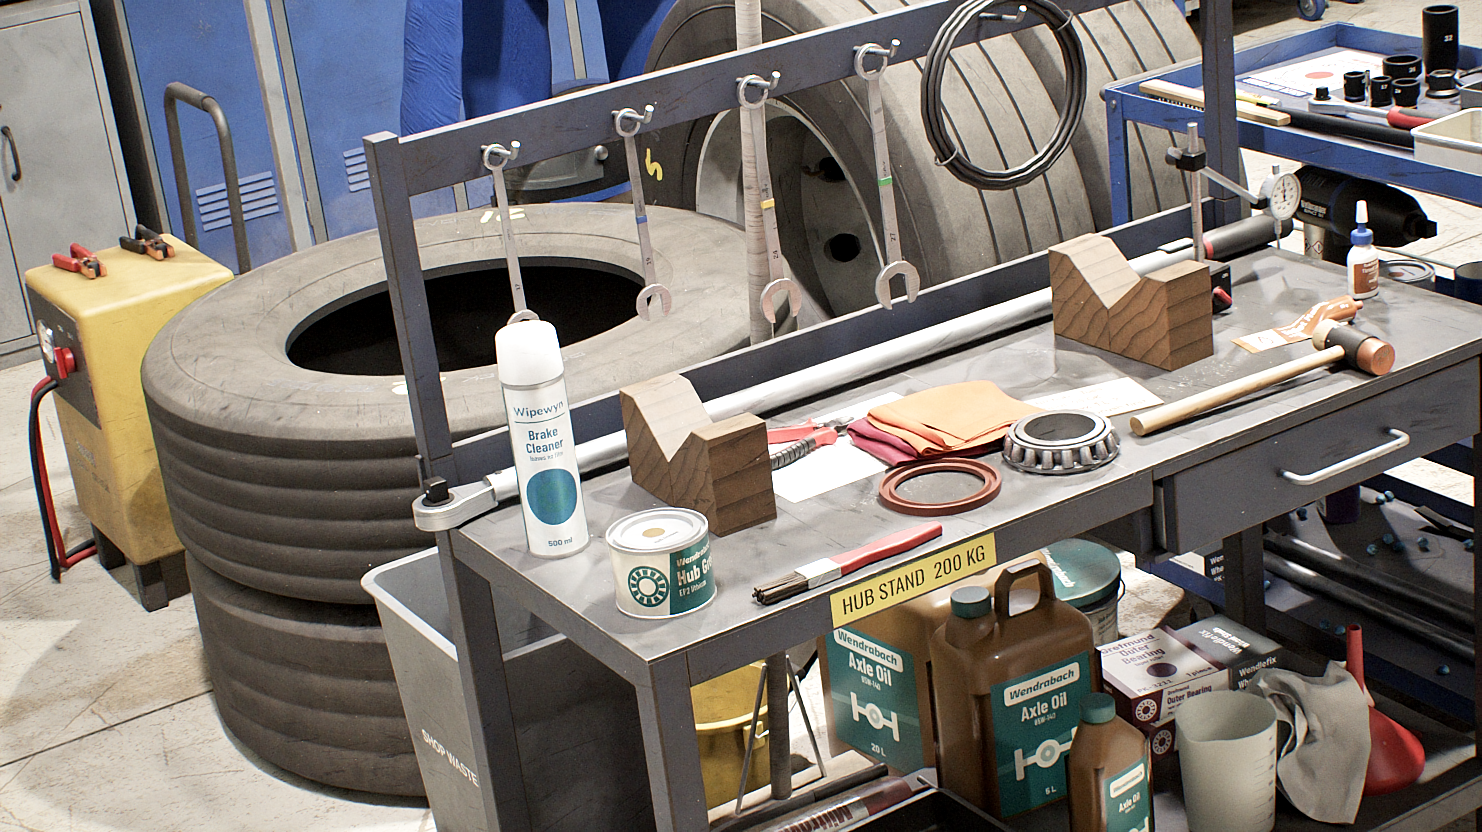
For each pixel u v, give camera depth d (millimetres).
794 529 2487
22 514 4785
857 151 3693
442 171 2547
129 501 4173
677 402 2596
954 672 2949
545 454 2446
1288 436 2641
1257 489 2637
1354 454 2704
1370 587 3540
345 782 3555
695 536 2327
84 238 5646
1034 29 3791
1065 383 2772
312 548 3405
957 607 2935
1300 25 7197
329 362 4185
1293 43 3583
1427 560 3598
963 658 2931
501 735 2740
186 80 5686
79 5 5502
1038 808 3013
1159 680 3097
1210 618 3305
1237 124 3208
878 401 2786
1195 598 3668
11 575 4509
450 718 2995
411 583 3146
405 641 3047
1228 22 3059
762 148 2711
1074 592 3507
